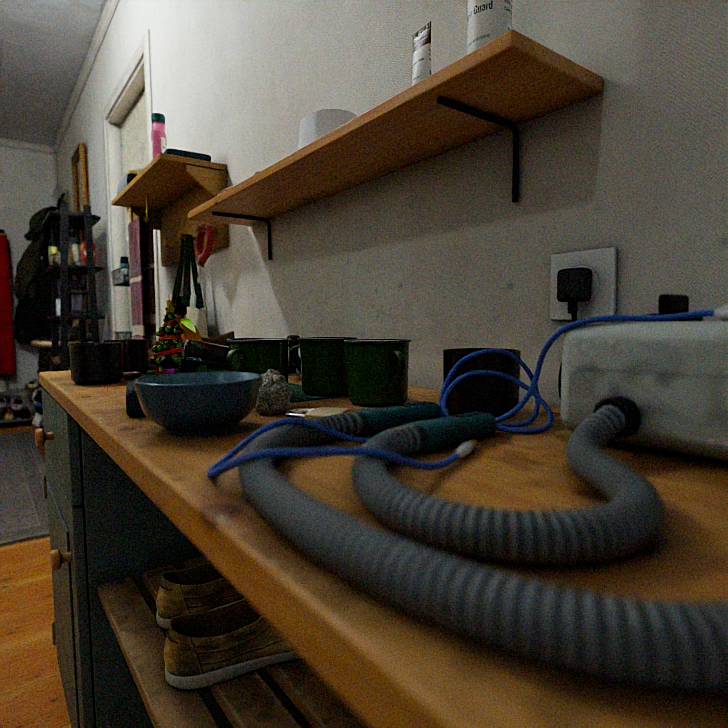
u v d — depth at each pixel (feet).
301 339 2.426
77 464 2.679
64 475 2.870
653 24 1.798
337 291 3.491
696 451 1.210
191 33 5.501
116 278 8.590
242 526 0.877
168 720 1.804
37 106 12.212
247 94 4.465
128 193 5.722
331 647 0.598
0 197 14.330
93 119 10.205
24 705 3.736
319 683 1.985
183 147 5.902
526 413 1.946
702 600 0.632
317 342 2.385
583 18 2.001
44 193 14.945
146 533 2.898
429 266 2.762
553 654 0.490
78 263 9.213
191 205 5.608
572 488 1.063
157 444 1.487
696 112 1.705
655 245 1.831
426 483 1.105
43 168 14.895
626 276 1.920
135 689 2.910
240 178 4.674
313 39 3.569
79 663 2.766
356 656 0.556
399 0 2.842
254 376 1.801
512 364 1.843
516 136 2.247
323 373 2.395
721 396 1.149
